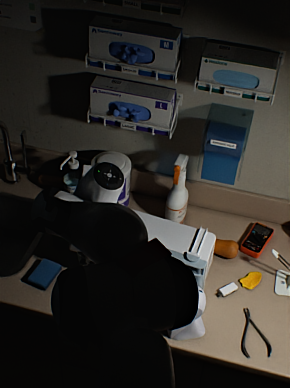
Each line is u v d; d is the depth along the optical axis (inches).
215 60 53.84
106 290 29.59
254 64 53.07
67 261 64.50
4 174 75.38
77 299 29.20
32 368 71.12
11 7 60.88
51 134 71.91
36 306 59.63
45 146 73.63
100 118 63.46
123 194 68.60
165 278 30.70
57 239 65.09
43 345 66.28
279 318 59.98
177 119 65.01
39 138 72.95
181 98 62.74
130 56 56.56
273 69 52.85
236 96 55.39
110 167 45.54
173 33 55.24
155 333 29.18
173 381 28.89
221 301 61.29
